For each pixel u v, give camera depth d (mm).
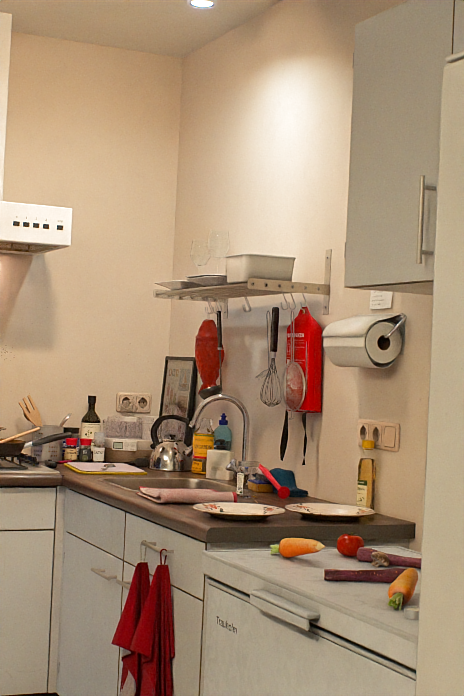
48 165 4653
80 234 4709
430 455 1958
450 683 1875
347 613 2230
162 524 3189
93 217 4731
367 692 2174
